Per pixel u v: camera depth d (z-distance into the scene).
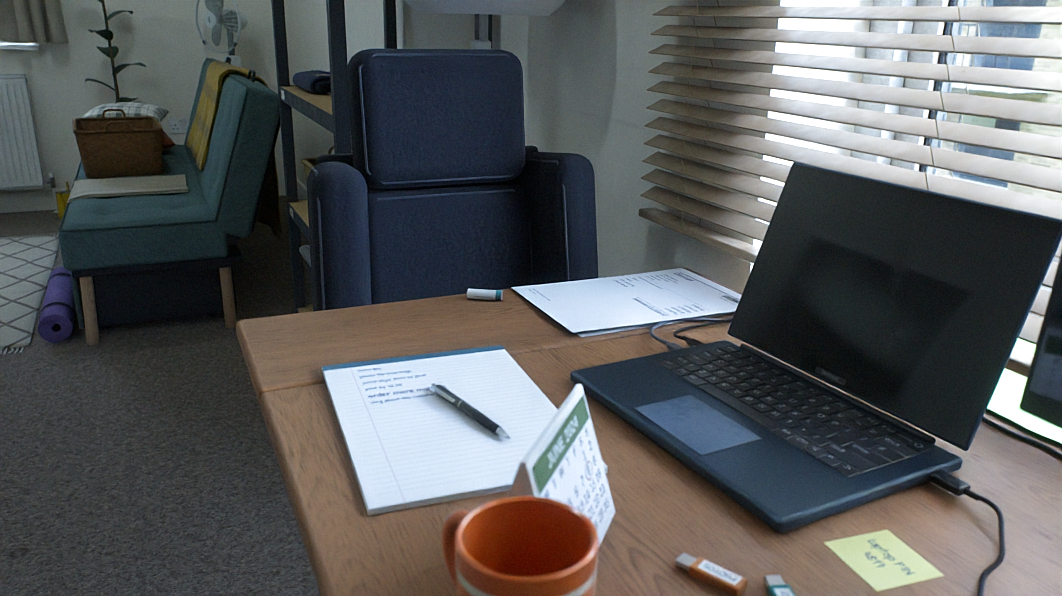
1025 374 0.839
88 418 2.378
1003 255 0.750
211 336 2.992
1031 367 0.609
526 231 1.391
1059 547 0.647
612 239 1.675
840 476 0.710
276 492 2.040
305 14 4.353
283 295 3.438
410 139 1.267
